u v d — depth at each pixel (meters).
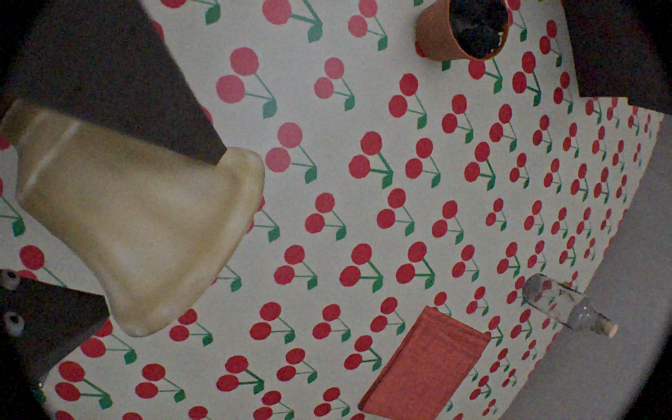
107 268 0.086
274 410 0.265
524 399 0.801
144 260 0.085
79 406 0.203
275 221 0.224
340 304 0.261
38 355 0.062
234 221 0.091
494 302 0.333
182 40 0.176
